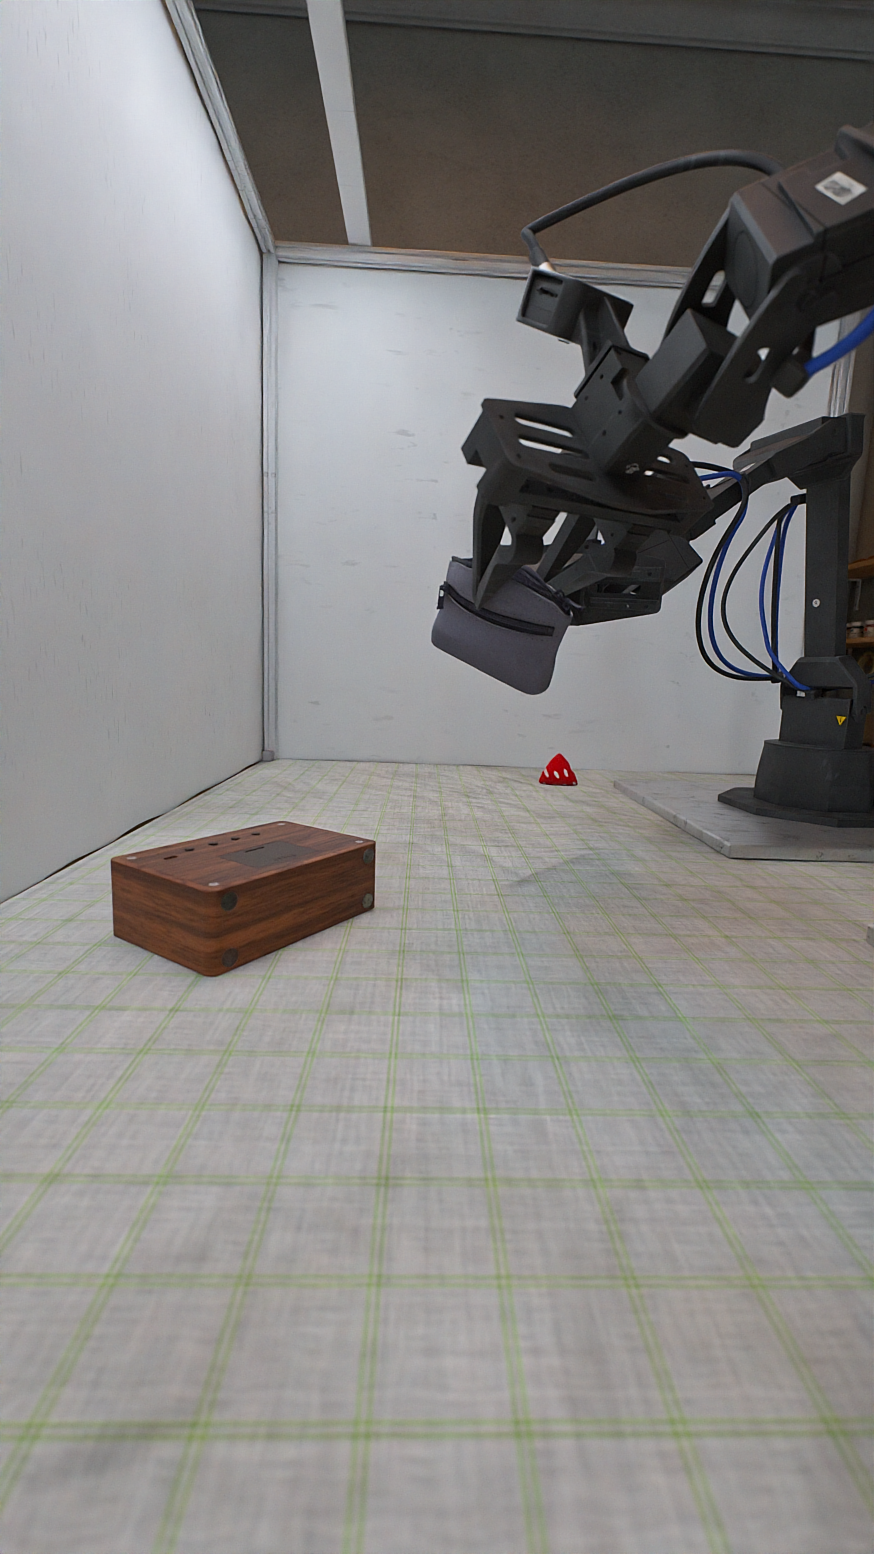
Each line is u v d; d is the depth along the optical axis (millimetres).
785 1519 132
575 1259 190
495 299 1085
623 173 2234
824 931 453
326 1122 243
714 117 2216
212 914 346
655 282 1079
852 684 756
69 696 528
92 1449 139
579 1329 169
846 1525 132
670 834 722
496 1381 156
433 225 2240
